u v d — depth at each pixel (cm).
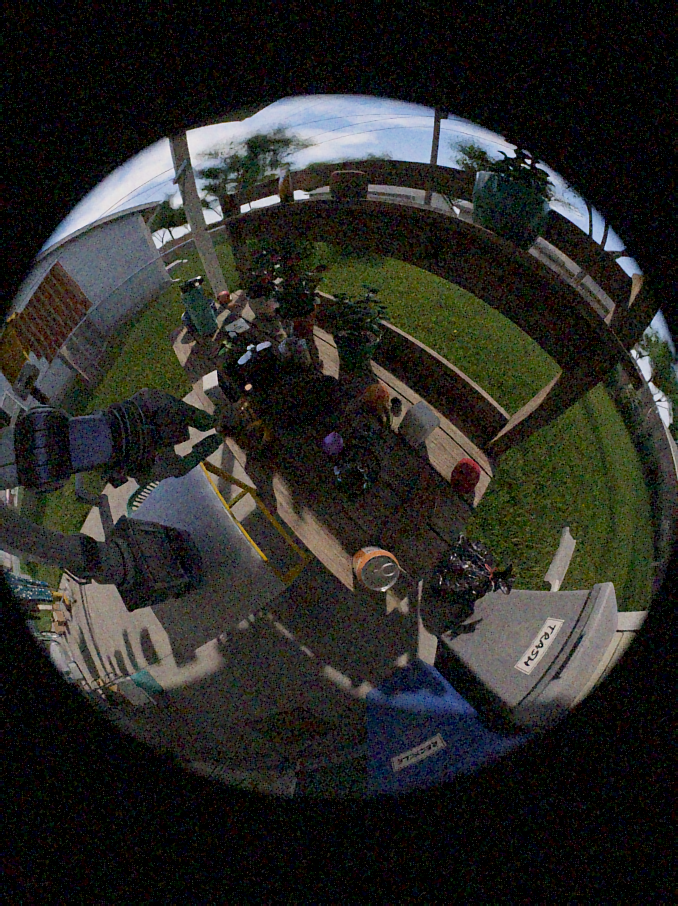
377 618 94.1
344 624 93.1
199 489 53.8
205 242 64.7
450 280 27.1
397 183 13.9
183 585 37.4
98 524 105.9
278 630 90.5
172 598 39.2
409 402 50.0
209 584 42.8
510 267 15.8
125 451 10.1
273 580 44.5
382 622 92.7
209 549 46.9
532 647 24.5
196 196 31.1
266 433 40.4
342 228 31.2
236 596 42.1
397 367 54.8
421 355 48.2
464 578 72.5
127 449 10.1
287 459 44.4
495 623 55.5
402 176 11.7
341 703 63.4
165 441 12.7
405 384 52.3
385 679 72.7
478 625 64.7
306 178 19.2
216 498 52.8
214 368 56.7
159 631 76.3
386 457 44.3
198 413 22.3
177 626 35.1
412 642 84.8
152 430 12.2
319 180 19.1
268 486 42.1
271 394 42.5
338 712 58.5
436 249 23.0
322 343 59.0
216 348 60.9
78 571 9.8
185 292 45.2
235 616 39.5
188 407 20.5
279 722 48.9
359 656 82.7
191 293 46.3
